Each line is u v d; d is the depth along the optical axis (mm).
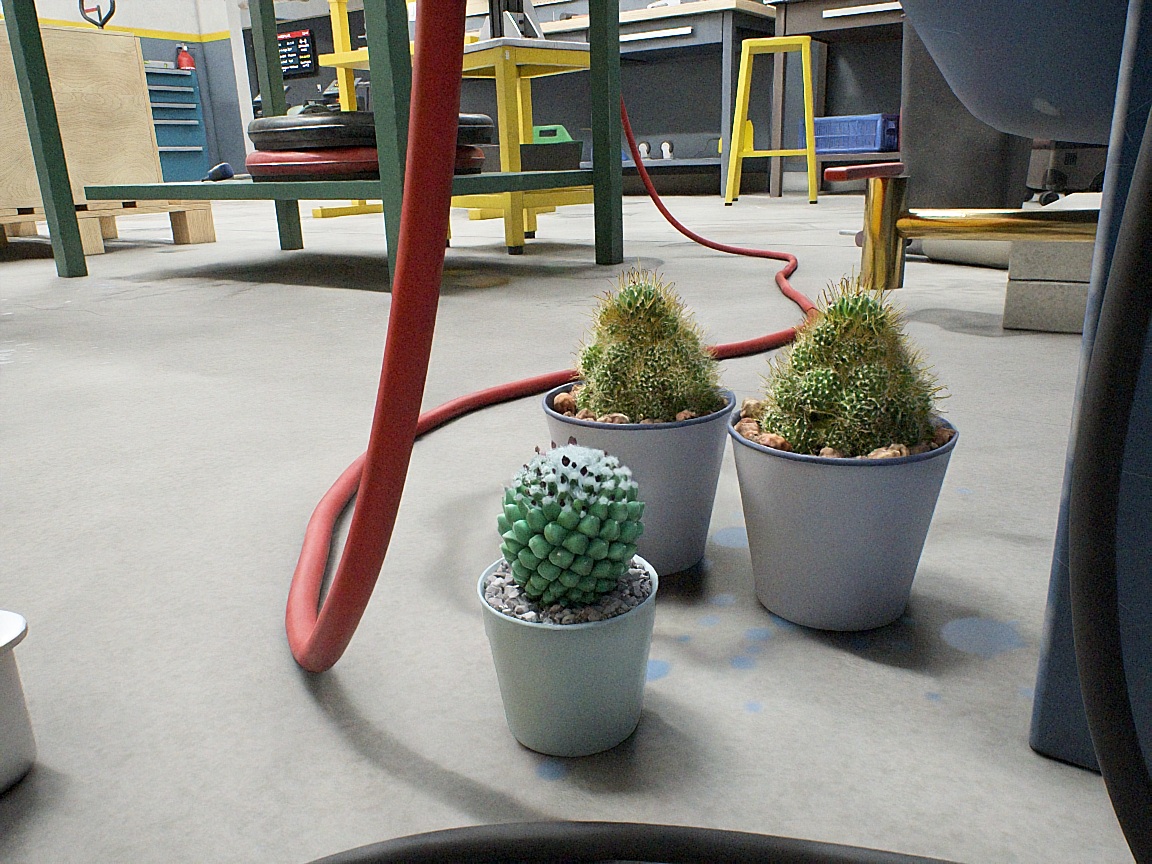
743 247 2085
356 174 1549
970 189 2374
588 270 1760
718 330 1121
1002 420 718
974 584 452
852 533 387
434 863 278
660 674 382
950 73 396
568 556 306
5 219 2266
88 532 556
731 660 392
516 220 2061
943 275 1526
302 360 1029
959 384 830
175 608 456
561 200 2133
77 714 369
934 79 2343
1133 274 213
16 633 316
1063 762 321
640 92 5238
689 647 403
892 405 390
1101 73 305
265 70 2267
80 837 301
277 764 334
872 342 385
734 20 4182
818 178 4715
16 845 298
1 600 471
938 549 493
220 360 1044
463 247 2318
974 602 434
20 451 724
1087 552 231
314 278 1779
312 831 300
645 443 434
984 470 609
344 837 296
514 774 324
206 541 536
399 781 322
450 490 606
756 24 4399
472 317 1274
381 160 1327
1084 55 306
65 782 328
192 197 1721
